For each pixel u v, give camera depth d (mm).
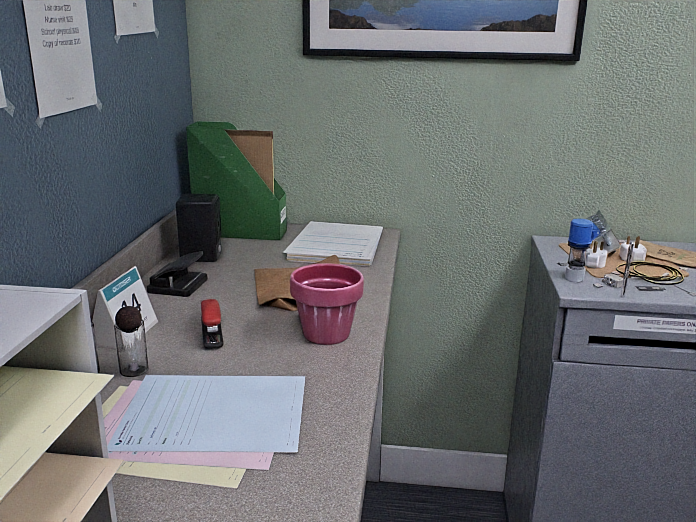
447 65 1836
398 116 1899
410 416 2236
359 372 1206
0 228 1094
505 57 1794
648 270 1699
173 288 1515
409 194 1974
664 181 1878
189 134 1814
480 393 2176
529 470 1828
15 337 599
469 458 2250
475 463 2254
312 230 1906
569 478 1708
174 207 1856
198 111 1960
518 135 1879
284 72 1893
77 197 1331
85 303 701
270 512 867
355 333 1352
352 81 1880
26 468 565
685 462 1654
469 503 2224
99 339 1277
